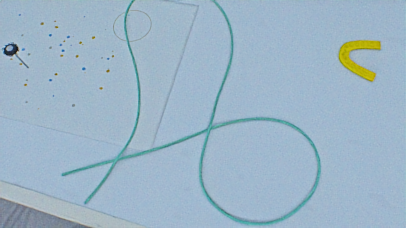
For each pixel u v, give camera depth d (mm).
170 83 442
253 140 405
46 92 446
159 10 491
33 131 425
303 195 376
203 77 443
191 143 408
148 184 390
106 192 389
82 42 476
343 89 425
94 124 424
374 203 369
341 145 397
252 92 431
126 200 384
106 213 380
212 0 491
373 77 426
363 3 477
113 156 406
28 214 1226
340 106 416
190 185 387
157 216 376
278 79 436
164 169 397
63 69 459
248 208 374
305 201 371
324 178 382
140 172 397
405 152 389
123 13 492
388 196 371
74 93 443
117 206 382
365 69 431
